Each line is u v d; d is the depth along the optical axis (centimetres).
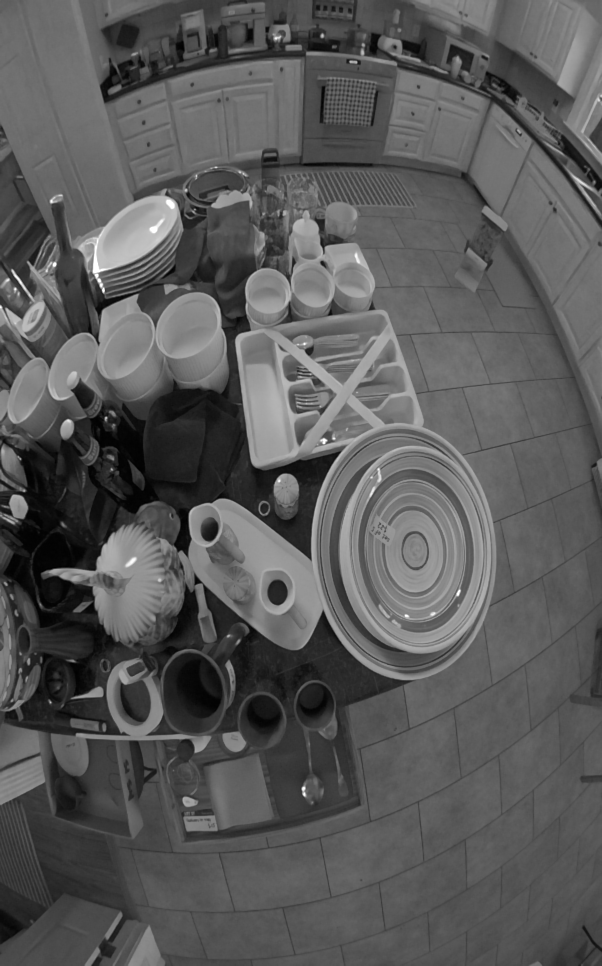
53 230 175.5
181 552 50.0
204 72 140.3
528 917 82.5
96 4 74.4
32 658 39.2
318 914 97.8
